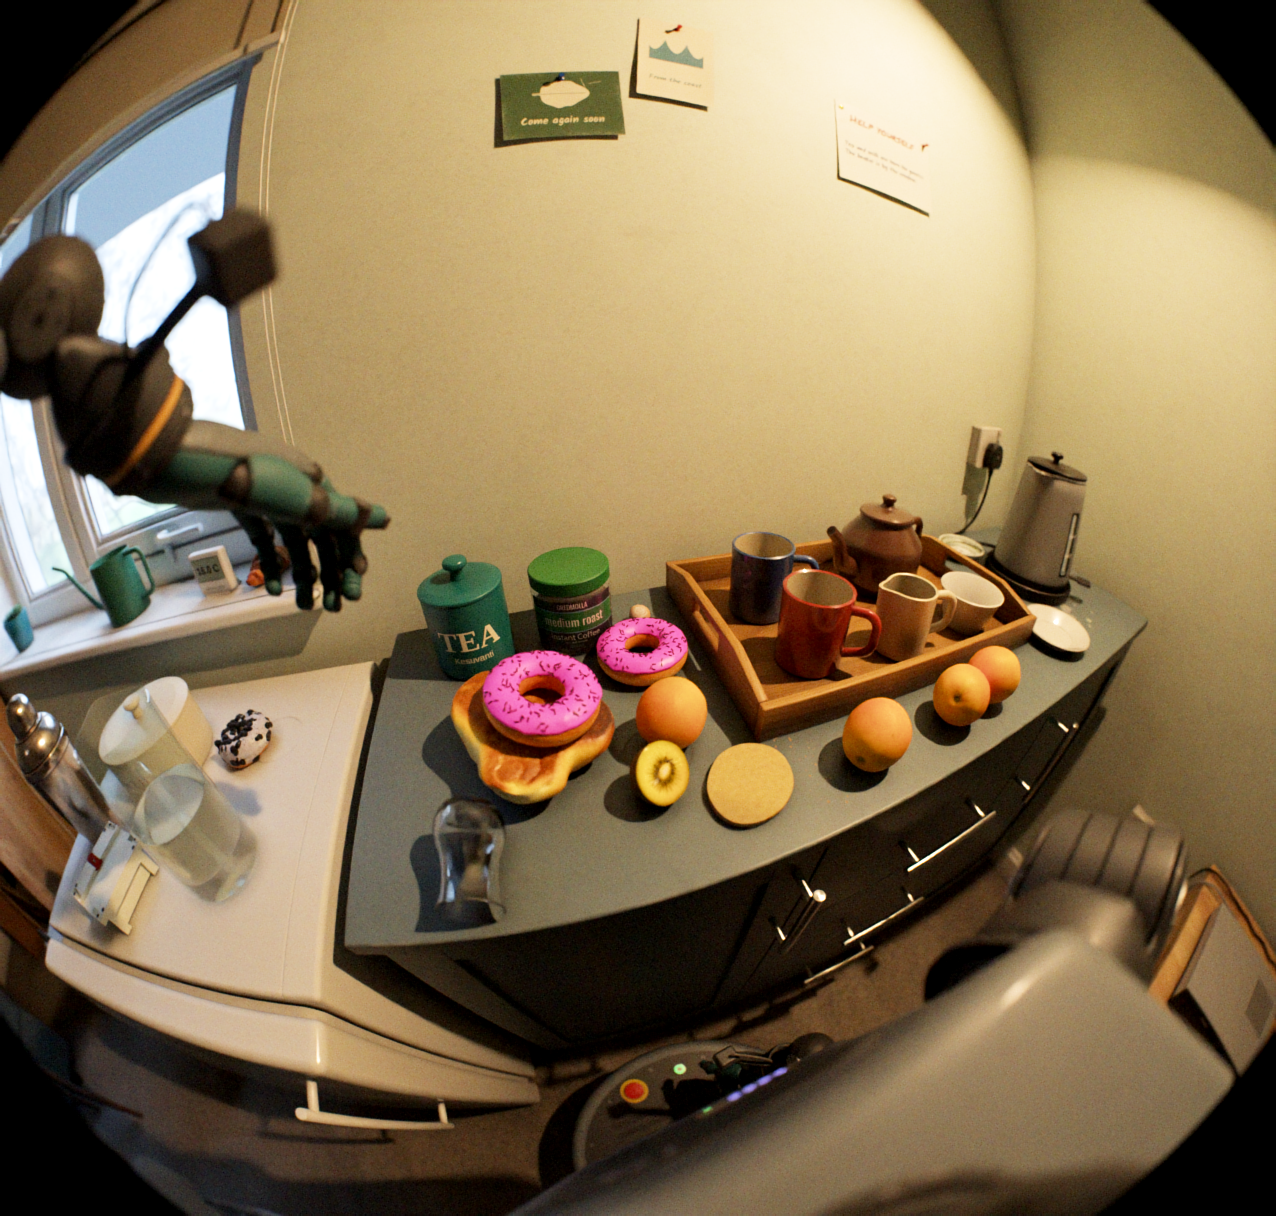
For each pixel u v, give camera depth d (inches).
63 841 15.36
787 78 14.77
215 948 8.07
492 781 13.24
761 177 17.99
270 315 14.80
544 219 16.93
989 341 26.45
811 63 14.22
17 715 5.72
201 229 2.30
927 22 11.54
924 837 19.11
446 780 15.35
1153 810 19.56
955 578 22.45
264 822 13.26
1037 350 27.40
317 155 11.61
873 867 18.33
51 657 14.19
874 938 34.00
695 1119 4.41
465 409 20.29
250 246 2.70
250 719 16.39
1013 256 23.22
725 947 18.71
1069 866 4.47
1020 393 29.73
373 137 12.20
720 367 22.83
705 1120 3.85
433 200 14.95
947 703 15.39
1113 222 14.77
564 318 19.58
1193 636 17.44
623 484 24.51
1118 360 20.03
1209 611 15.91
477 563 21.06
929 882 27.70
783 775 14.92
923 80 14.89
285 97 8.84
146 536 21.07
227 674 21.88
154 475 4.38
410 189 14.31
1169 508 18.79
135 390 3.39
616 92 14.05
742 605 22.70
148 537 21.18
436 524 22.47
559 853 12.98
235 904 9.86
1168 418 17.14
